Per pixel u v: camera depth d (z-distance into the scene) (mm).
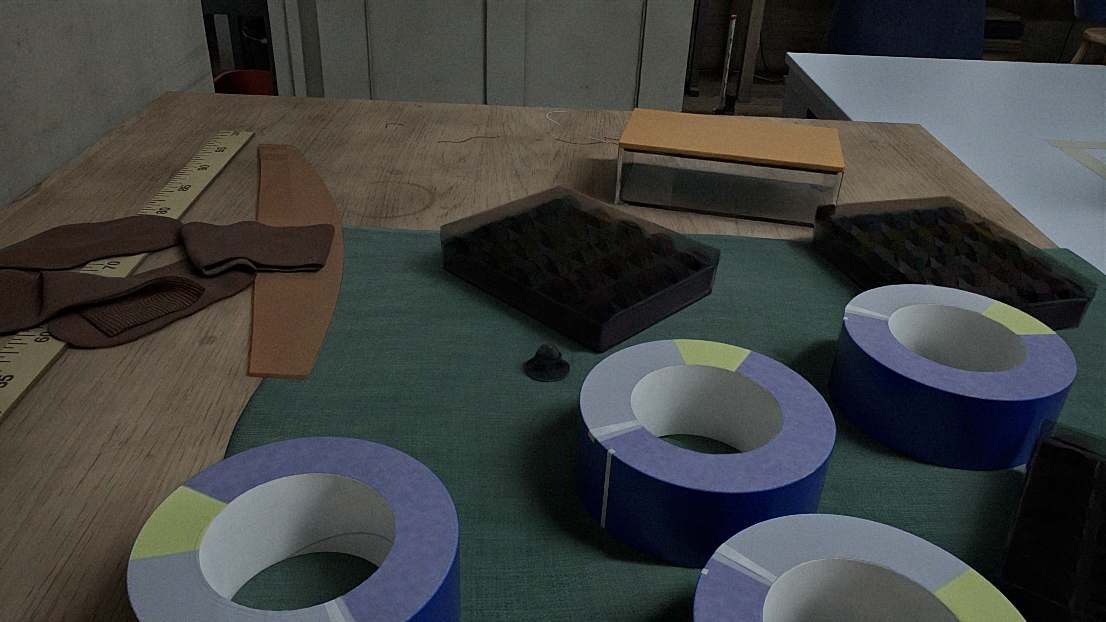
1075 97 1656
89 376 524
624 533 418
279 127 929
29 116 792
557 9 2033
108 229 687
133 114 991
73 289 572
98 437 475
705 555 405
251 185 789
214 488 374
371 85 2106
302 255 652
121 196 756
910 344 560
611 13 2041
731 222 762
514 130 953
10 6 758
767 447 414
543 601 389
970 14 2399
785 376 467
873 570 353
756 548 356
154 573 332
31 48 791
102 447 468
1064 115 1548
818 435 424
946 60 1873
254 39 3064
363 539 400
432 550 348
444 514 366
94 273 626
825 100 1610
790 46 4712
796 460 406
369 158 861
